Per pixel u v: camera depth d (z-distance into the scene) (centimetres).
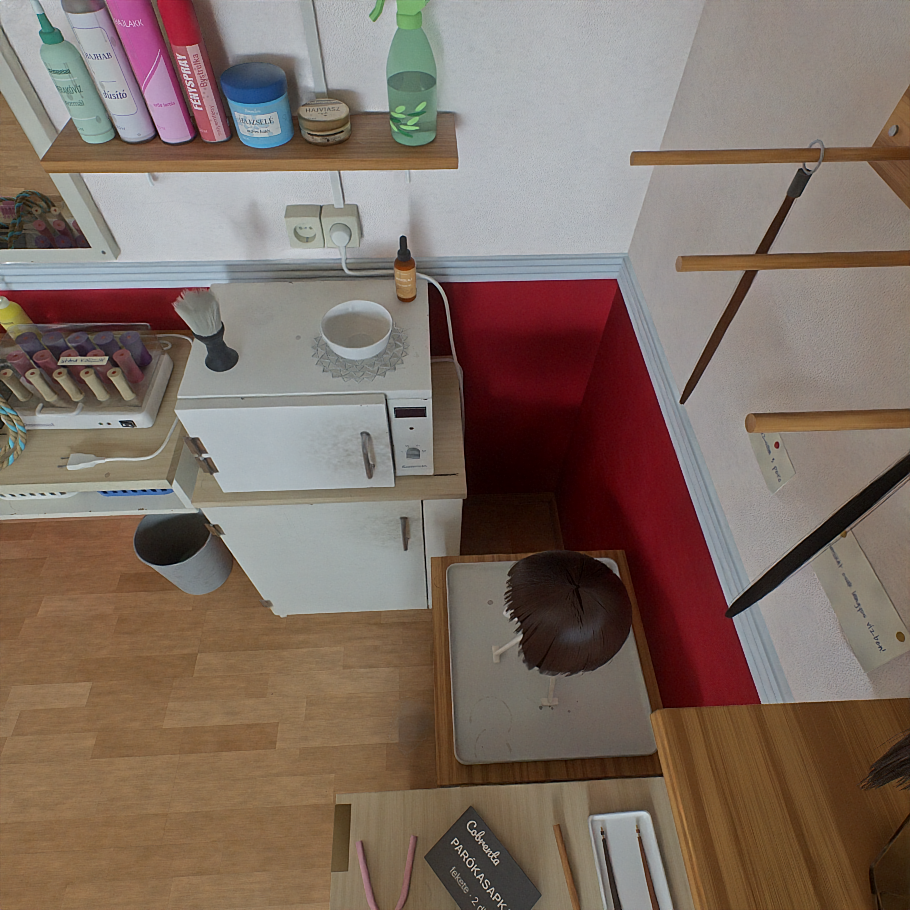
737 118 74.6
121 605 172.2
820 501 60.9
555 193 104.7
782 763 38.3
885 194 51.3
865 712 40.2
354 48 84.6
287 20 81.5
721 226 79.3
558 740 95.6
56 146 83.8
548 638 77.9
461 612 108.1
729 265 35.3
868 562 54.3
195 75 77.4
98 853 137.1
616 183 103.7
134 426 108.3
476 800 78.9
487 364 140.4
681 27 84.5
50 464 105.5
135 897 132.4
